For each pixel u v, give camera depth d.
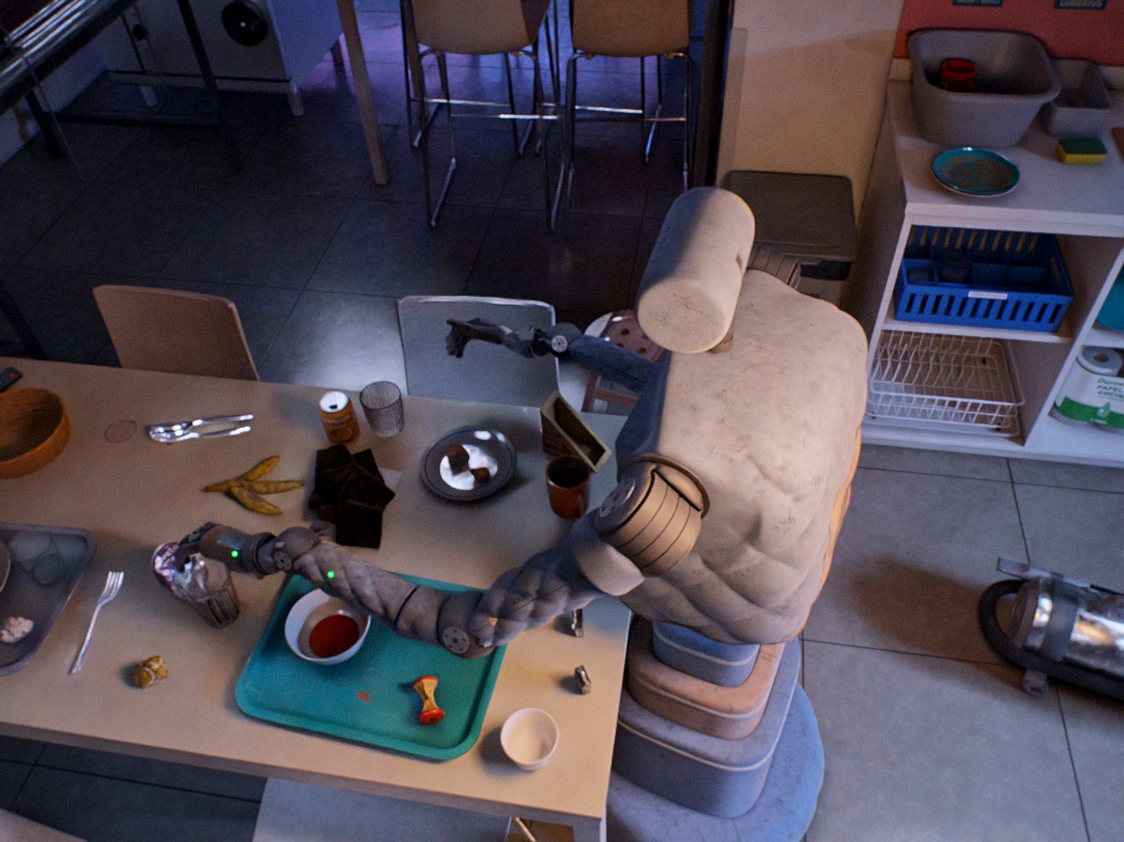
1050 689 2.214
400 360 3.116
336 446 1.821
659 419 1.138
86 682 1.517
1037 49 2.256
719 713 1.629
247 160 4.056
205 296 2.107
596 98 4.314
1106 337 2.332
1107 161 2.171
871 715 2.188
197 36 3.569
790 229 2.495
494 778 1.379
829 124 2.622
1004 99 2.102
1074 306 2.346
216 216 3.762
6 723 1.478
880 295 2.354
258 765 1.421
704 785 1.774
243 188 3.900
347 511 1.683
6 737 2.238
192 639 1.564
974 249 2.551
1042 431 2.649
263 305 3.350
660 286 1.043
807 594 1.244
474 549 1.669
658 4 2.893
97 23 2.963
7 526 1.722
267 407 1.943
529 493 1.754
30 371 2.052
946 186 2.090
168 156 4.107
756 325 1.230
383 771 1.394
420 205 3.757
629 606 1.400
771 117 2.636
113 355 3.193
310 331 3.239
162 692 1.499
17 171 4.070
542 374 2.172
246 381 2.001
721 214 1.116
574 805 1.347
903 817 2.024
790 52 2.492
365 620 1.531
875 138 2.629
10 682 1.522
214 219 3.747
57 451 1.860
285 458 1.841
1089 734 2.135
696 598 1.275
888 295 2.311
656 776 1.841
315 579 1.326
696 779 1.769
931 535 2.536
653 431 1.147
